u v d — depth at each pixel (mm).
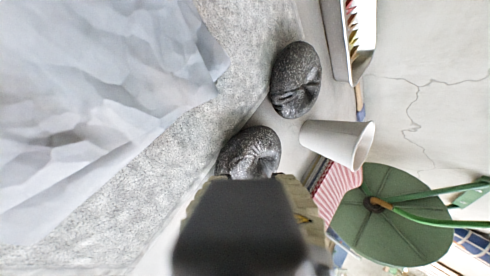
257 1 149
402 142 485
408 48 294
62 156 85
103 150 99
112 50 78
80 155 91
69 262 111
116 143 102
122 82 85
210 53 118
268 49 173
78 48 73
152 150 126
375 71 364
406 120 417
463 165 421
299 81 169
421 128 409
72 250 110
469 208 539
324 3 206
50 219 90
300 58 161
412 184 500
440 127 377
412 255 417
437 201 449
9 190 74
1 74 69
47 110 81
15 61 71
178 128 134
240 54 152
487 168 387
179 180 147
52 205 88
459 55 261
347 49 227
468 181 452
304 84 195
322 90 280
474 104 302
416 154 490
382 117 456
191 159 149
